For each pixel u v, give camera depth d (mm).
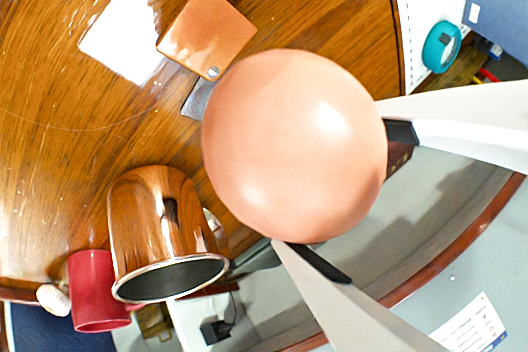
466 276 213
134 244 134
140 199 157
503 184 213
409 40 216
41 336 451
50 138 120
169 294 190
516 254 170
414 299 247
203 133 57
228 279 619
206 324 505
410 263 361
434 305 226
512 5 114
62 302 208
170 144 184
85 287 193
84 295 186
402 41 213
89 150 146
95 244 228
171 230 147
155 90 143
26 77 82
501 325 145
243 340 547
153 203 157
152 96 145
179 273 209
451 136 53
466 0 187
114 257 137
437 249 280
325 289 57
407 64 252
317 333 304
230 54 142
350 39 184
